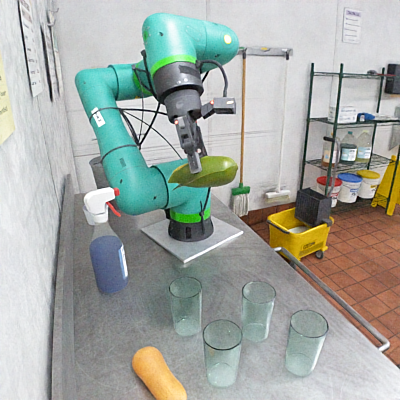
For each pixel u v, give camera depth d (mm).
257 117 2490
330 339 614
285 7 2207
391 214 2977
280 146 2610
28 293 454
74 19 1760
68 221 961
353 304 1875
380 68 2766
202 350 604
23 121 621
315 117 2701
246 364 570
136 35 1931
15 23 617
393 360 1458
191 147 562
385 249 2434
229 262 886
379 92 2834
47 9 1377
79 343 617
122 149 844
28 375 361
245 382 533
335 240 2598
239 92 2350
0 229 381
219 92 2292
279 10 2200
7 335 327
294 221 2440
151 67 608
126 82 967
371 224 2836
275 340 622
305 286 777
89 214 1082
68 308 643
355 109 2433
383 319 1734
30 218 564
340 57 2555
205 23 641
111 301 740
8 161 469
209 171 575
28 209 560
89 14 1780
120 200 820
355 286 2035
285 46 2334
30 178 620
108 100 904
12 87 550
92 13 1784
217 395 511
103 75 933
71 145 2053
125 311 709
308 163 2828
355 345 594
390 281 2056
